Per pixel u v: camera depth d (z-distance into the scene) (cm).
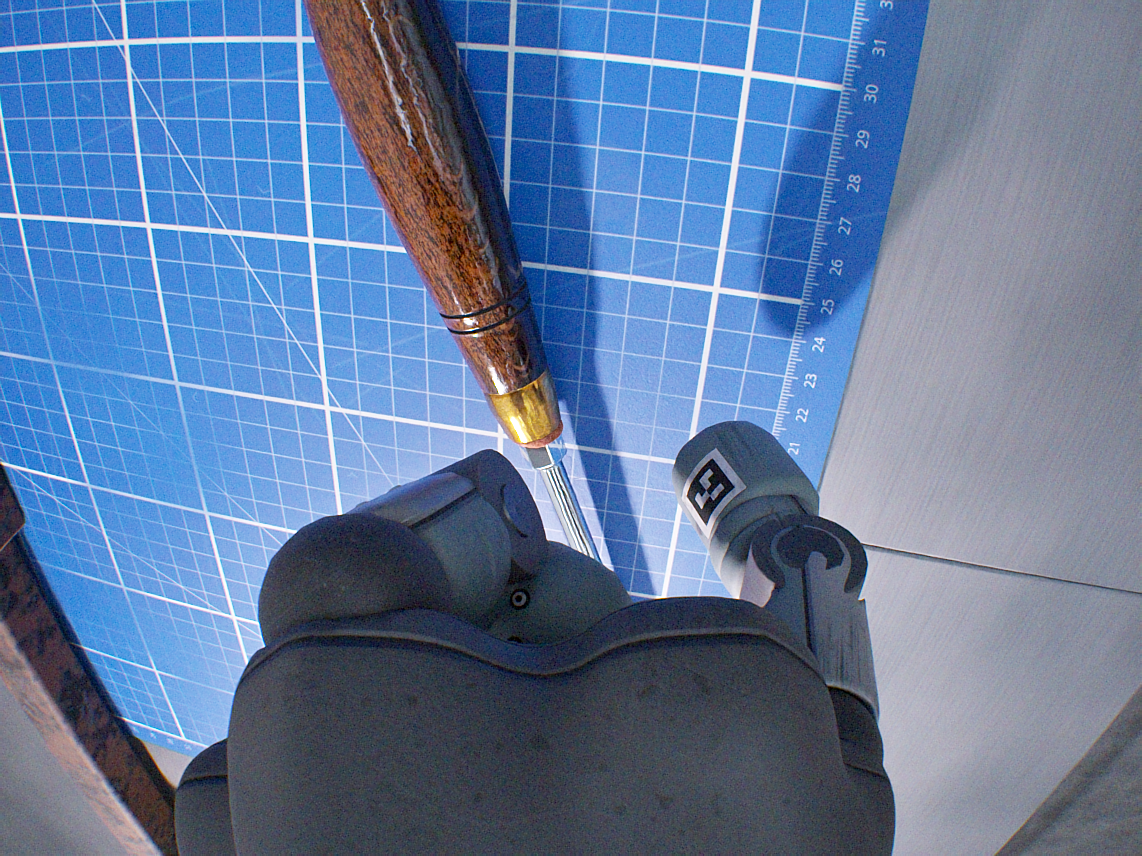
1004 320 18.8
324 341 22.1
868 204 17.7
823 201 17.9
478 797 8.1
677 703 8.7
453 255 17.5
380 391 22.6
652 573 24.4
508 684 9.3
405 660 8.9
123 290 22.4
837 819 9.0
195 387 23.8
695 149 17.8
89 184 20.7
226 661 30.9
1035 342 18.9
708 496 17.8
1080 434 19.9
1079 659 24.0
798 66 16.5
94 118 19.6
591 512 23.6
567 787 8.5
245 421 24.1
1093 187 16.7
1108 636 23.3
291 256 20.9
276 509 25.8
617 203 18.8
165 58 18.5
